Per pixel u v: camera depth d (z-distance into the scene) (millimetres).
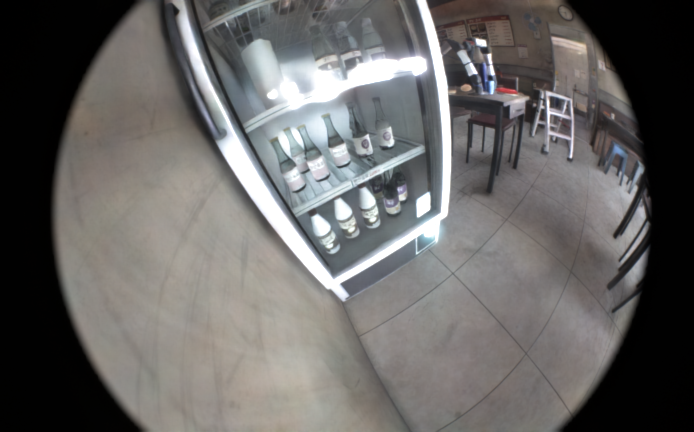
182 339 70
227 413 52
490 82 769
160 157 118
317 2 256
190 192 168
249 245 283
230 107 272
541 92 893
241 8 154
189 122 198
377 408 290
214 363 83
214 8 138
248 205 364
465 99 851
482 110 880
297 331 268
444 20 2052
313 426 108
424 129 516
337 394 216
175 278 97
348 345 496
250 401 81
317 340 318
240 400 74
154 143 107
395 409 387
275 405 100
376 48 387
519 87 1302
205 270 145
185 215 146
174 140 150
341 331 532
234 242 237
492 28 1332
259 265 283
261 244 338
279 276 342
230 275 187
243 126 324
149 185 95
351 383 299
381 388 457
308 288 489
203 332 96
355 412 204
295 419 101
